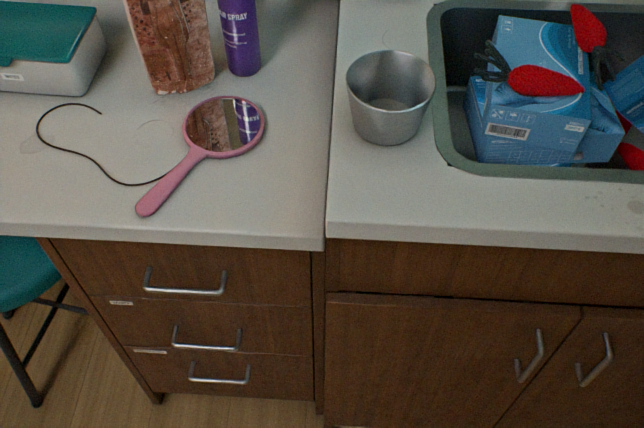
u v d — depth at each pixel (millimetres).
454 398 1084
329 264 762
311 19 979
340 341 911
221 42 947
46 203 765
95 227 746
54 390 1417
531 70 697
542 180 677
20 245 1097
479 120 792
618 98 785
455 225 642
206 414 1380
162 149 816
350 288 810
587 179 675
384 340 897
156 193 758
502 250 708
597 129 765
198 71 865
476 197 663
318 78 896
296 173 789
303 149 814
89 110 862
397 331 868
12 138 832
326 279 794
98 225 745
